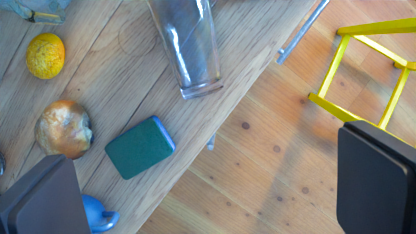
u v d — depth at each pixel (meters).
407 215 0.060
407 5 1.314
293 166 1.481
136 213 0.603
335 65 1.260
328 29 1.362
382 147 0.072
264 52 0.538
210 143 0.703
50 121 0.518
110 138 0.579
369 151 0.075
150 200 0.597
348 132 0.087
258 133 1.462
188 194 1.532
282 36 0.532
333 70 1.264
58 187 0.081
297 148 1.465
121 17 0.539
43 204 0.071
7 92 0.574
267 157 1.480
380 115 1.417
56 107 0.527
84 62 0.557
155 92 0.560
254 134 1.464
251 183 1.506
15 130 0.588
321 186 1.493
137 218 0.605
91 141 0.565
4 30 0.552
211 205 1.536
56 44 0.529
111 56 0.552
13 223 0.058
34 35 0.552
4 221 0.057
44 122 0.520
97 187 0.598
